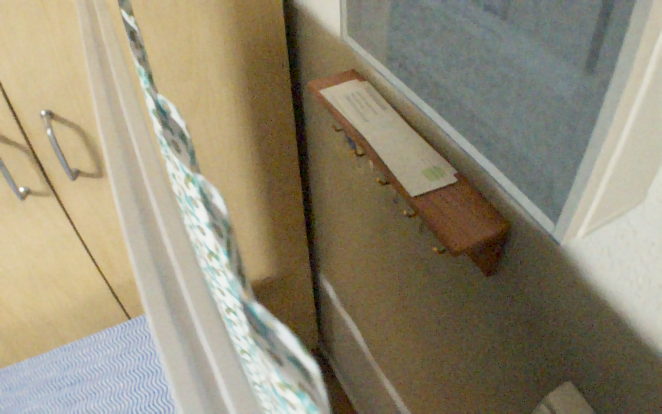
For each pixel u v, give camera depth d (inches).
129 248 9.24
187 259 9.00
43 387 32.99
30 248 34.87
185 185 15.08
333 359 64.70
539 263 19.06
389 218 31.54
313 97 36.35
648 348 14.68
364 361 50.55
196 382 7.38
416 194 21.06
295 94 39.96
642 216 13.49
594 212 11.78
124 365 34.41
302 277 53.15
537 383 21.88
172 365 7.55
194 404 7.10
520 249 19.95
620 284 15.19
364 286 41.39
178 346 7.78
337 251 45.04
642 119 9.83
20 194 29.94
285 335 8.11
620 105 9.12
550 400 18.72
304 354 7.84
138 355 34.99
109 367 34.28
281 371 9.68
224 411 7.28
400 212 29.69
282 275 51.35
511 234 20.20
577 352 18.42
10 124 28.23
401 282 33.49
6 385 32.94
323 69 32.62
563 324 18.78
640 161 11.23
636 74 8.67
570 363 19.06
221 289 18.82
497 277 22.30
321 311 61.10
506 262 21.22
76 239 36.48
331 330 59.82
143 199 10.49
